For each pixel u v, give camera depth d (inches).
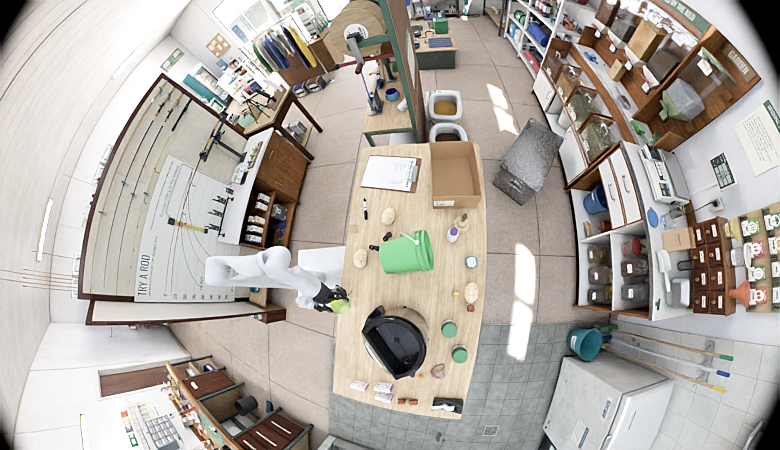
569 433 24.18
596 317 42.44
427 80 86.24
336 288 26.23
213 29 91.64
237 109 159.68
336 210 82.46
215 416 54.37
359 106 94.34
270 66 89.44
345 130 92.35
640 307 24.09
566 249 52.39
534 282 54.50
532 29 48.39
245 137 67.48
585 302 42.86
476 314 30.15
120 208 24.01
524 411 43.02
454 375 28.54
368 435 56.68
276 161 70.15
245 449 36.65
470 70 80.43
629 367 21.69
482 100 74.33
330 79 109.37
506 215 62.29
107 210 20.14
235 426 59.17
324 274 46.92
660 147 16.43
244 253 75.08
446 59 78.65
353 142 88.64
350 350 34.94
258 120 66.37
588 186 46.25
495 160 67.28
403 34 26.10
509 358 51.07
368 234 39.01
